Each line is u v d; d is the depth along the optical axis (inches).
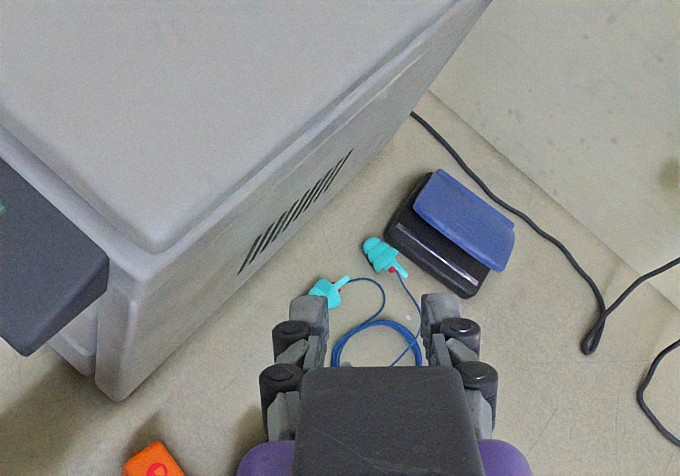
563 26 25.95
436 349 8.08
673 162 26.89
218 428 22.44
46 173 12.10
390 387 5.07
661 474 27.43
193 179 11.24
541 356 27.85
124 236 12.10
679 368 30.01
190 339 23.35
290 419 6.92
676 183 27.42
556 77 27.57
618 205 29.87
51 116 10.87
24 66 11.06
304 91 12.76
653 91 25.47
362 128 19.45
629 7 23.98
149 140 11.27
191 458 21.79
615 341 29.44
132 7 12.25
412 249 27.14
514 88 29.15
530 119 29.70
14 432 20.43
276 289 25.17
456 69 30.36
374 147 25.90
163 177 11.07
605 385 28.31
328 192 24.59
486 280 28.50
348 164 23.18
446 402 4.88
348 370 5.30
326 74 13.11
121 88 11.49
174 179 11.12
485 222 26.65
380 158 29.29
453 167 30.44
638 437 27.79
